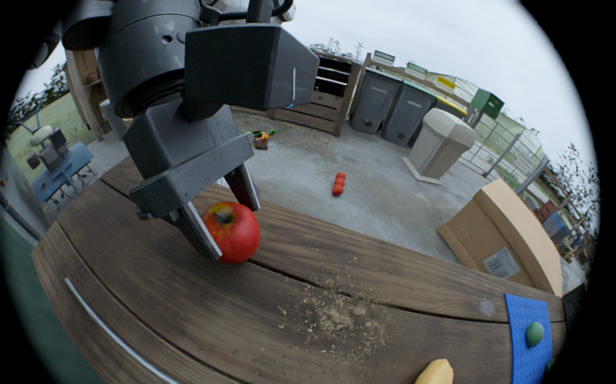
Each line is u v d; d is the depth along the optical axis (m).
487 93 1.230
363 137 2.227
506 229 0.695
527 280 0.529
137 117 0.070
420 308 0.168
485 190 0.843
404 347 0.137
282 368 0.120
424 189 1.626
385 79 1.699
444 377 0.093
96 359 0.073
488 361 0.107
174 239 0.187
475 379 0.095
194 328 0.130
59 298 0.089
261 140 1.677
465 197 1.717
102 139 1.497
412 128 2.024
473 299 0.175
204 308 0.145
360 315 0.161
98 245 0.153
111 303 0.118
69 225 0.153
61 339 0.116
